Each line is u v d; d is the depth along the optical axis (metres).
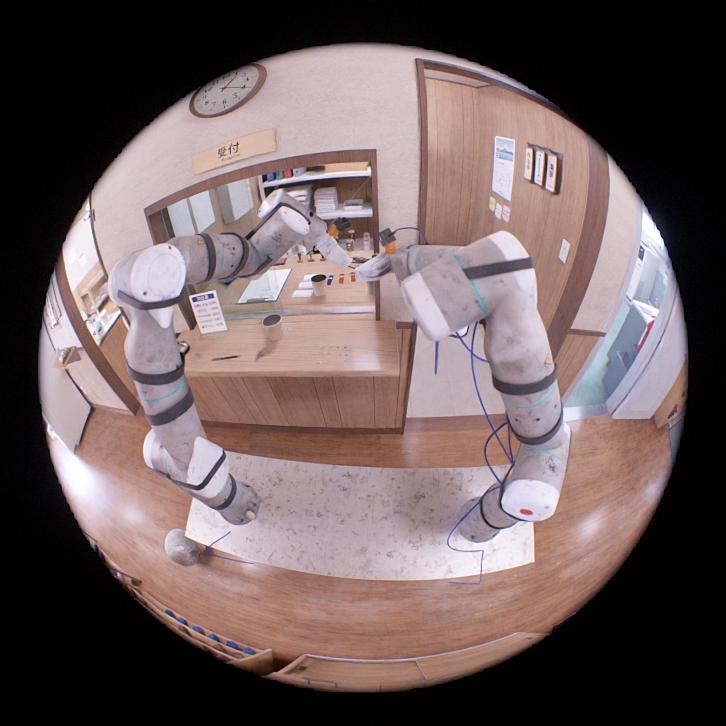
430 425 1.847
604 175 0.479
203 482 0.452
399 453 1.726
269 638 0.883
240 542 0.698
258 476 0.859
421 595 1.112
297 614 1.038
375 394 1.510
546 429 0.391
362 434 1.831
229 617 0.947
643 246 2.002
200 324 1.104
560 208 1.007
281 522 0.754
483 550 0.644
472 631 0.875
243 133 0.556
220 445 1.785
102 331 1.574
